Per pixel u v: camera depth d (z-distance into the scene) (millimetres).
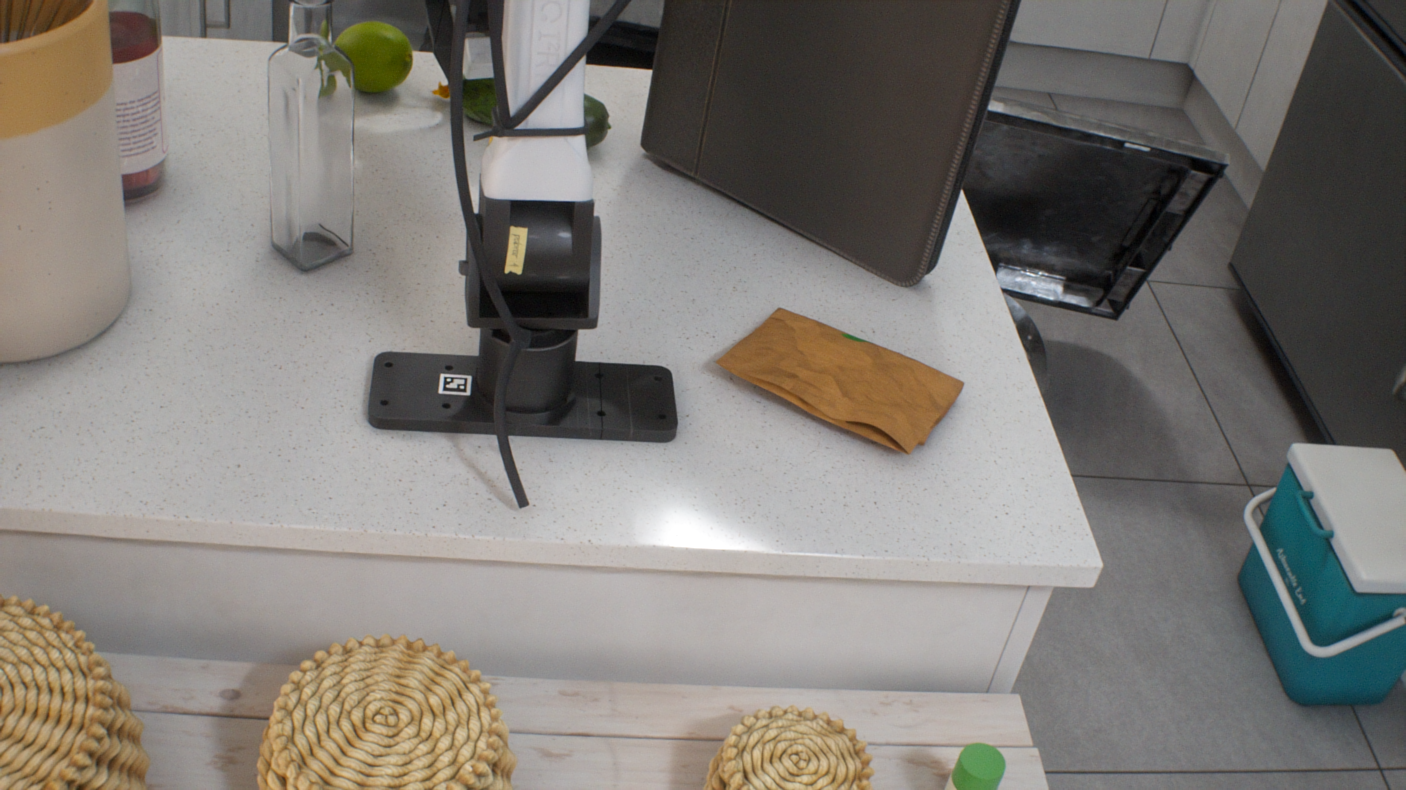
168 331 1024
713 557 934
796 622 1007
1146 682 2106
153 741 920
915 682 1054
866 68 1109
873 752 994
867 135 1136
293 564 946
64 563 934
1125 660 2135
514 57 885
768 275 1172
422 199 1193
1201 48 3404
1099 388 2646
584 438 993
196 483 913
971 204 2478
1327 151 2539
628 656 1018
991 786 917
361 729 842
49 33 855
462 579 962
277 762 832
